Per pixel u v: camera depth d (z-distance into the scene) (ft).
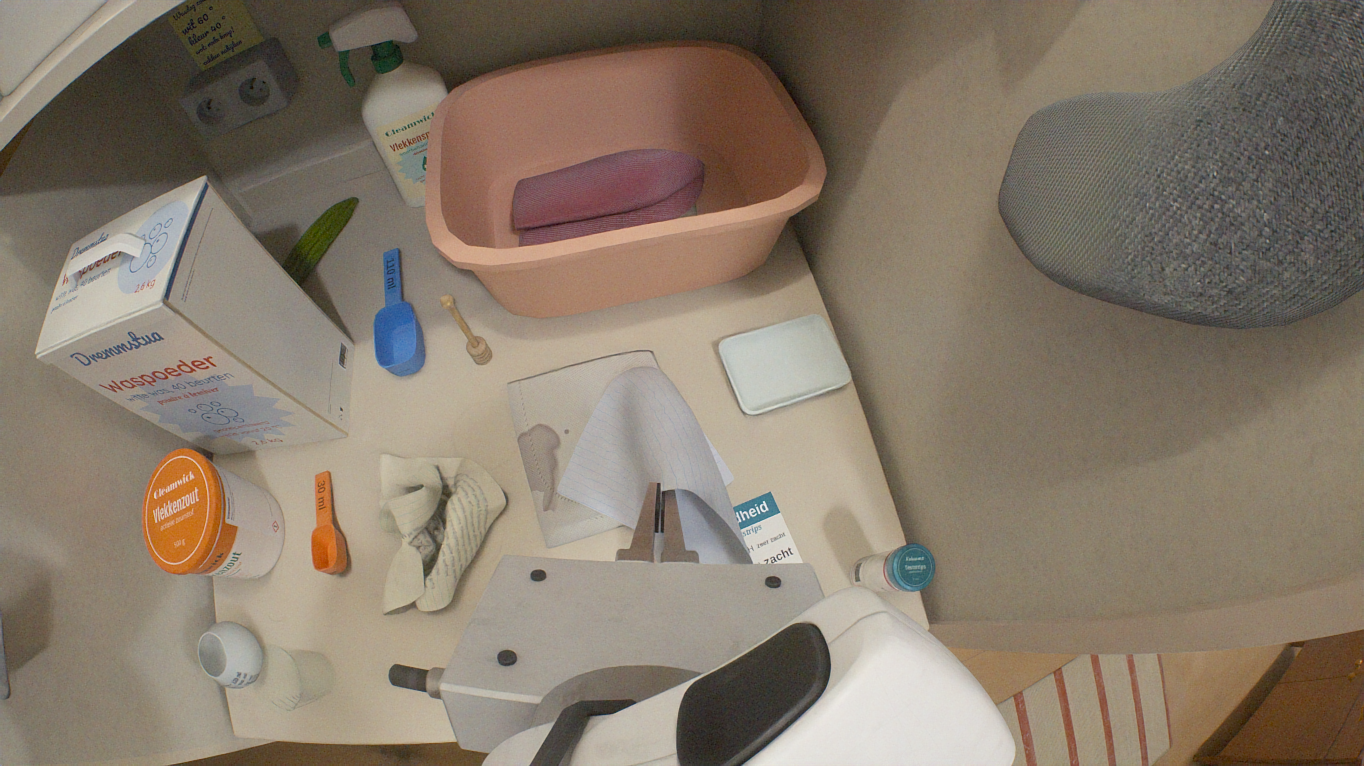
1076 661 3.903
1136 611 0.689
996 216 0.944
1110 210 0.509
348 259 1.770
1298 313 0.308
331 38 1.134
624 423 1.443
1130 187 0.472
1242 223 0.342
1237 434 0.486
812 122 1.649
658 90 1.839
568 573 0.627
